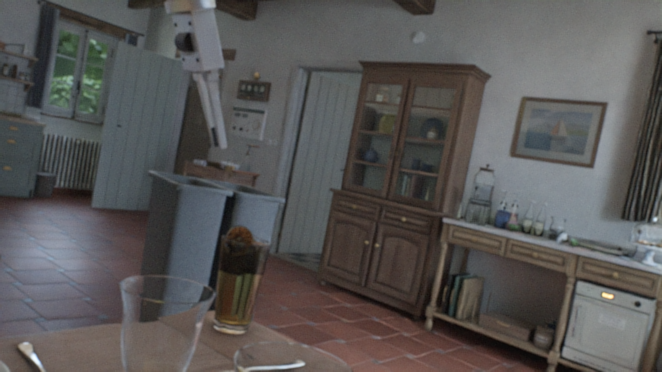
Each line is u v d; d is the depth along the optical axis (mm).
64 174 7044
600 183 3721
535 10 4108
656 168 3434
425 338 3736
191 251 2359
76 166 7104
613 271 3164
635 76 3635
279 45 5883
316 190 6107
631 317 3117
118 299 3285
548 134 3967
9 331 2522
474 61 4398
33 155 6174
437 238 4084
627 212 3489
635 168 3519
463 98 4077
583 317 3281
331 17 5432
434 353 3439
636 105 3617
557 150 3917
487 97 4301
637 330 3091
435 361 3286
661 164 3408
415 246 4137
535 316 3929
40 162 6706
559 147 3910
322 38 5487
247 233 893
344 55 5284
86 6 6937
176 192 2309
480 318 3773
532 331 3622
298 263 5525
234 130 6177
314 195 6098
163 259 2349
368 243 4411
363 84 4669
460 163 4205
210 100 791
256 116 5957
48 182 6495
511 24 4221
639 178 3459
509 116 4173
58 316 2825
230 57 6387
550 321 3859
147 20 7624
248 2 6047
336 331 3499
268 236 2573
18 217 5085
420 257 4096
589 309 3261
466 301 3872
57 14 6595
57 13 6593
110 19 7210
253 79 6111
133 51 6459
